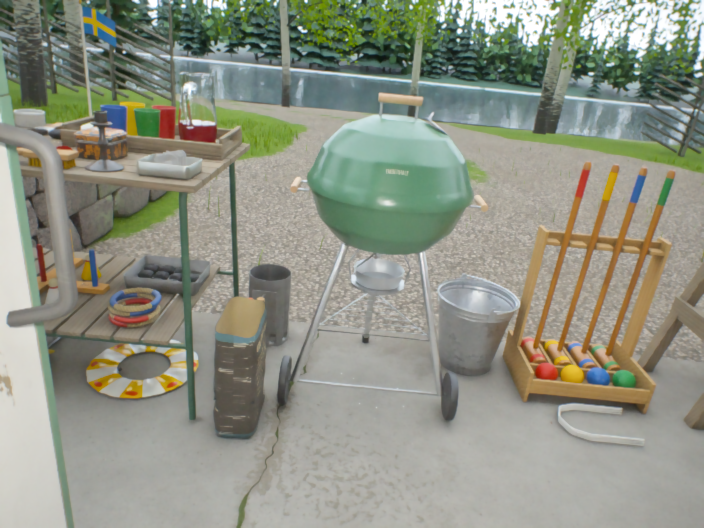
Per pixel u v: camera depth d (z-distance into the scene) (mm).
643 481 1456
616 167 1622
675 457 1562
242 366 1362
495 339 1804
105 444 1393
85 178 1215
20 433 399
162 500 1244
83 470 1304
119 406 1540
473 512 1298
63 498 493
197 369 1748
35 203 2188
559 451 1539
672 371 2031
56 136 1538
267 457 1406
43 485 445
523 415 1683
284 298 1878
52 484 465
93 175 1213
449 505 1312
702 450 1605
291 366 1676
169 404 1569
